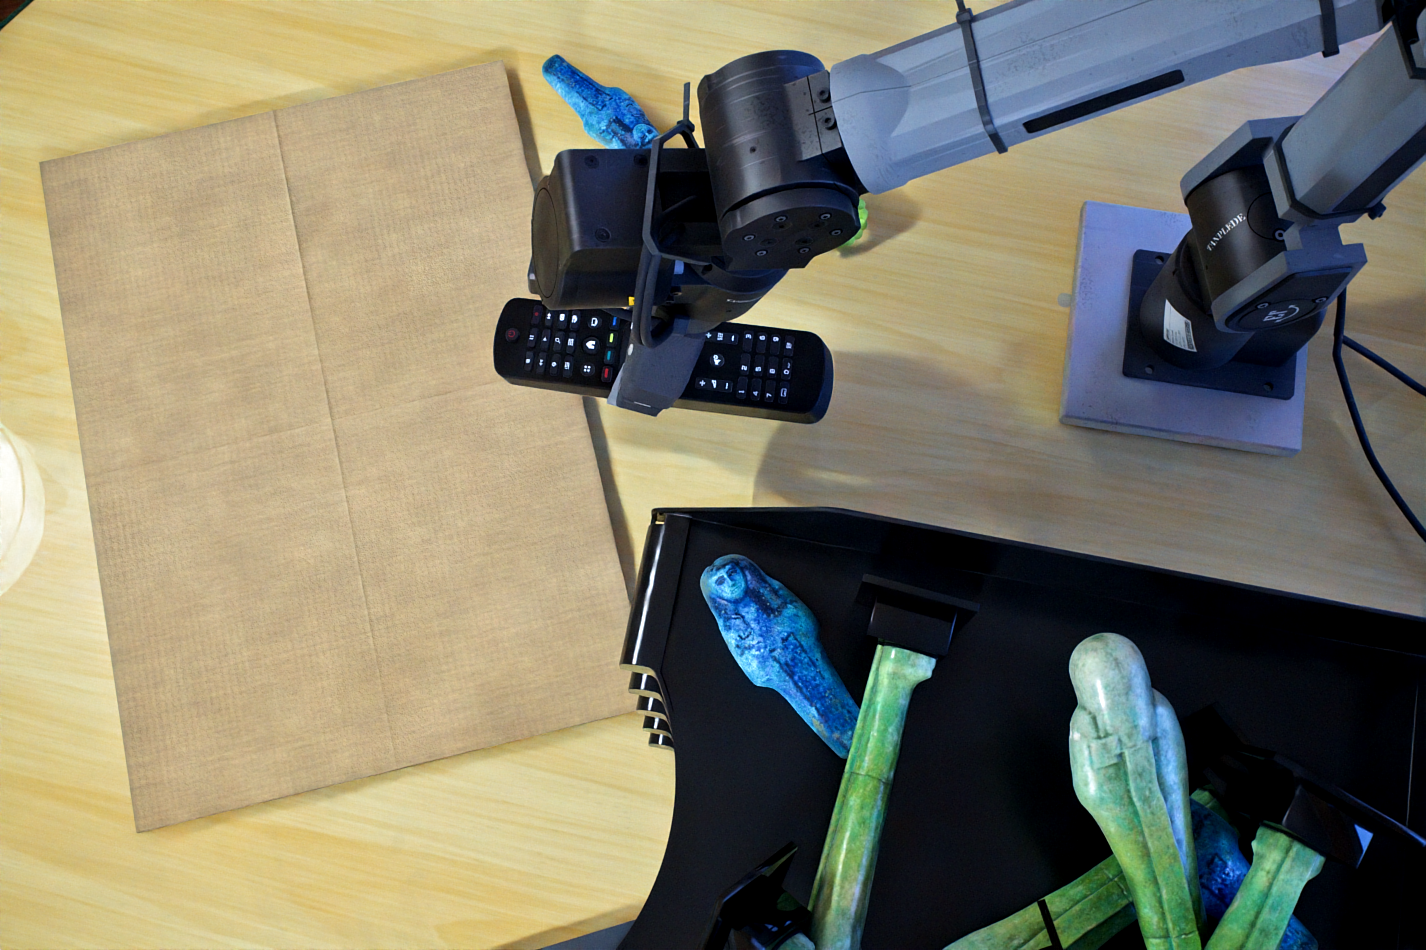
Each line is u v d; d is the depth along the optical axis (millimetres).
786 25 1068
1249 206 845
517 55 1063
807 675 647
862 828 609
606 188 699
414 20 1071
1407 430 991
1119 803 568
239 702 941
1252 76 1055
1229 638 665
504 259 1013
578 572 960
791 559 677
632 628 672
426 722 937
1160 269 992
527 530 967
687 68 1060
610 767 940
